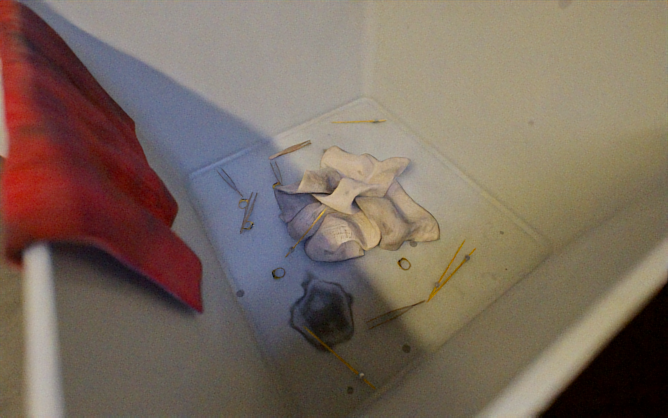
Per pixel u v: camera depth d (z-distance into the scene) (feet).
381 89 2.145
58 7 1.146
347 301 1.413
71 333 0.413
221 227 1.677
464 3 1.358
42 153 0.566
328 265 1.523
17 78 0.695
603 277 0.483
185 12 1.360
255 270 1.520
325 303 1.411
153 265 0.652
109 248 0.521
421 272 1.484
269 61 1.720
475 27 1.364
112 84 1.372
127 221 0.615
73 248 0.519
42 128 0.614
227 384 0.784
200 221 1.686
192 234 1.356
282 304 1.415
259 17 1.542
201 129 1.757
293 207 1.665
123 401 0.429
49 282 0.429
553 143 1.299
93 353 0.428
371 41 1.979
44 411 0.337
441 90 1.690
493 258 1.514
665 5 0.880
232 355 0.943
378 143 2.028
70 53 1.050
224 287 1.351
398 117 2.124
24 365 2.992
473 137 1.647
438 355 1.074
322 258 1.443
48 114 0.661
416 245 1.572
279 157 1.981
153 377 0.519
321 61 1.908
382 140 2.043
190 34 1.424
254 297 1.438
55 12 1.145
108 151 0.819
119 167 0.835
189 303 0.776
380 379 1.221
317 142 2.053
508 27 1.247
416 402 0.624
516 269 1.476
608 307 0.381
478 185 1.769
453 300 1.398
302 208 1.597
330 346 1.300
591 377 0.701
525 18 1.181
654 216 0.638
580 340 0.359
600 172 1.197
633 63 0.984
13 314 3.290
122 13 1.250
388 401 0.920
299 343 1.312
